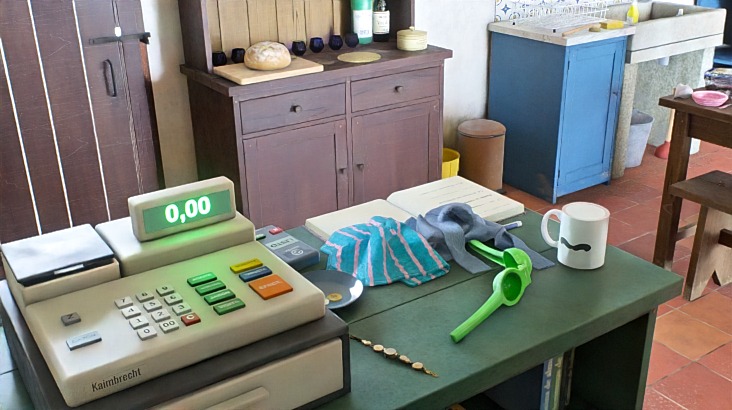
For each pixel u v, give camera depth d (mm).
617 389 1431
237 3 3162
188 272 1035
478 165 3935
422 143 3403
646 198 3981
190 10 2941
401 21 3471
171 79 3131
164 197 1063
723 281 3111
